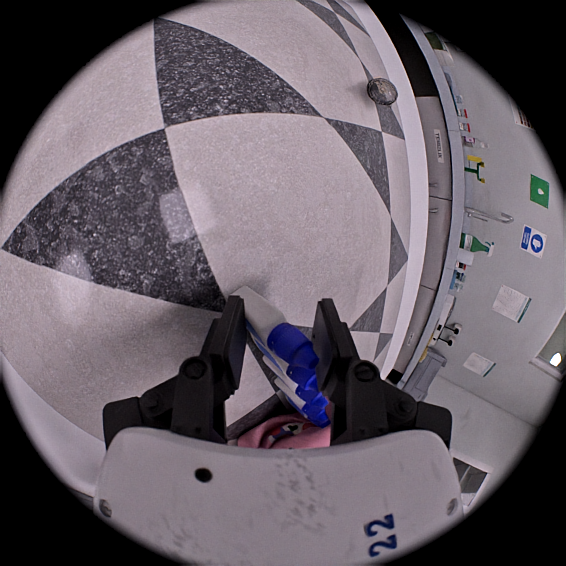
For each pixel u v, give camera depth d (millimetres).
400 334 575
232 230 105
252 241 116
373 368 60
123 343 80
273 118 90
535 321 352
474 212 584
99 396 70
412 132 229
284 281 143
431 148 335
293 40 57
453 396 1037
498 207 463
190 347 111
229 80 61
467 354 961
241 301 91
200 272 101
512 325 550
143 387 94
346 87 108
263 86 74
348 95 114
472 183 537
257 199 107
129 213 66
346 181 150
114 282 70
